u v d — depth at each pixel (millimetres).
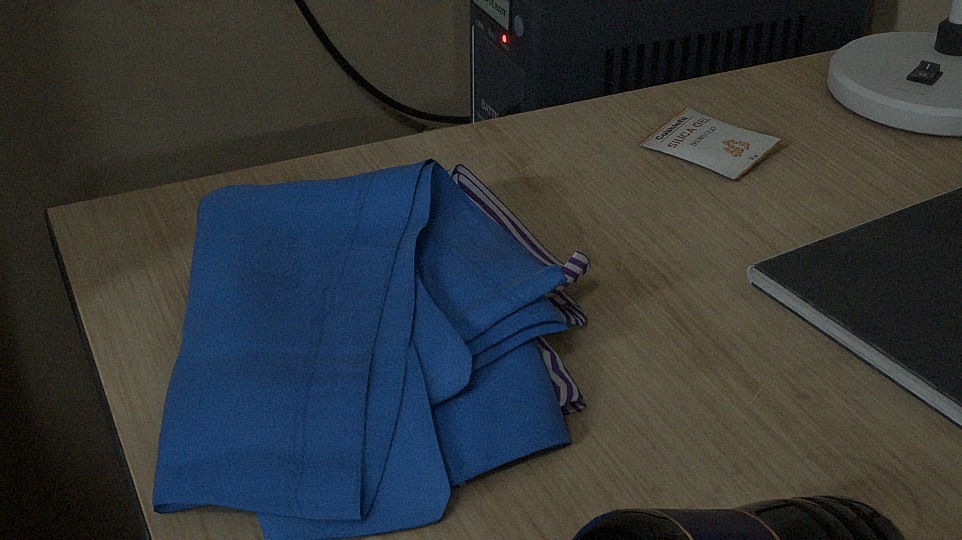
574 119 834
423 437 526
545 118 835
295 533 499
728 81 885
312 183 656
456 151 795
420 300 582
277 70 1027
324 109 1063
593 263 681
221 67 1005
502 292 578
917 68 838
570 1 877
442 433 536
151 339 623
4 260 1010
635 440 556
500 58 945
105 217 726
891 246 671
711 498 525
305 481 510
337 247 630
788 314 639
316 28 996
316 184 655
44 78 950
